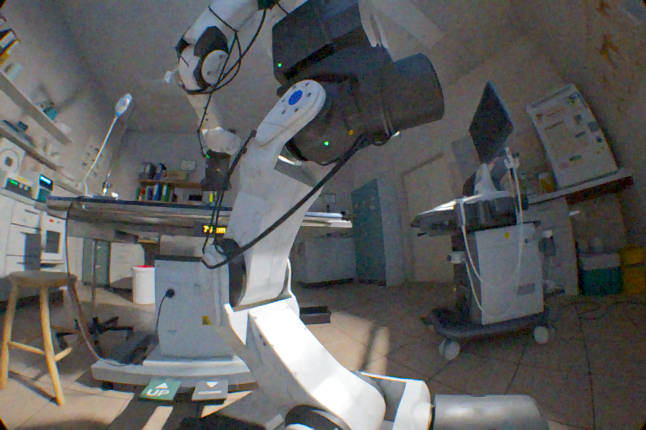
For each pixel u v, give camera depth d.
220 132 0.497
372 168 3.842
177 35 1.183
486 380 0.404
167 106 2.145
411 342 0.885
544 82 0.942
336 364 0.277
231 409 0.277
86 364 0.305
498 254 0.659
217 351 0.603
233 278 0.290
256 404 0.310
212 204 0.588
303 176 0.394
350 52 0.246
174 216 0.470
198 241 0.695
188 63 0.268
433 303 1.517
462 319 0.709
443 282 2.332
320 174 0.400
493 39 1.193
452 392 0.416
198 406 0.384
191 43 0.256
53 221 0.714
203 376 0.464
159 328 0.517
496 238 0.679
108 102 1.539
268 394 0.236
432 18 1.202
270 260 0.346
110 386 0.278
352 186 4.432
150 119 2.280
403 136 3.044
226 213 0.603
